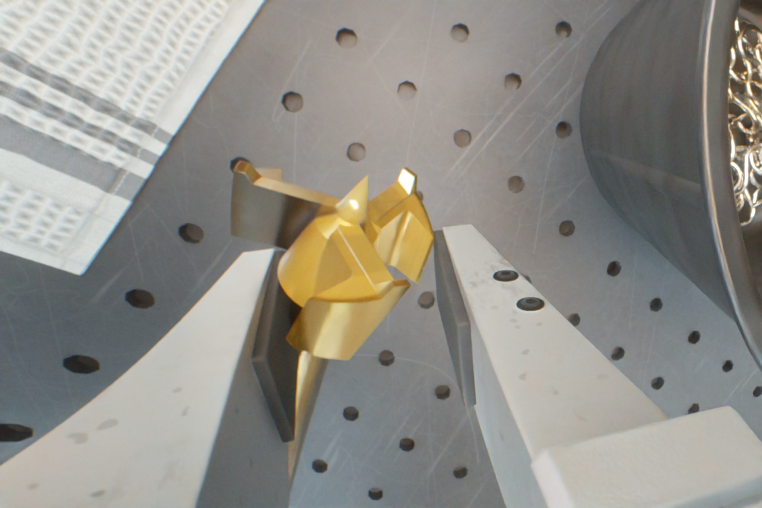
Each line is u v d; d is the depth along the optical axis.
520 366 0.063
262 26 0.246
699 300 0.485
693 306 0.484
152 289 0.260
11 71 0.213
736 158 0.435
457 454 0.414
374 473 0.379
